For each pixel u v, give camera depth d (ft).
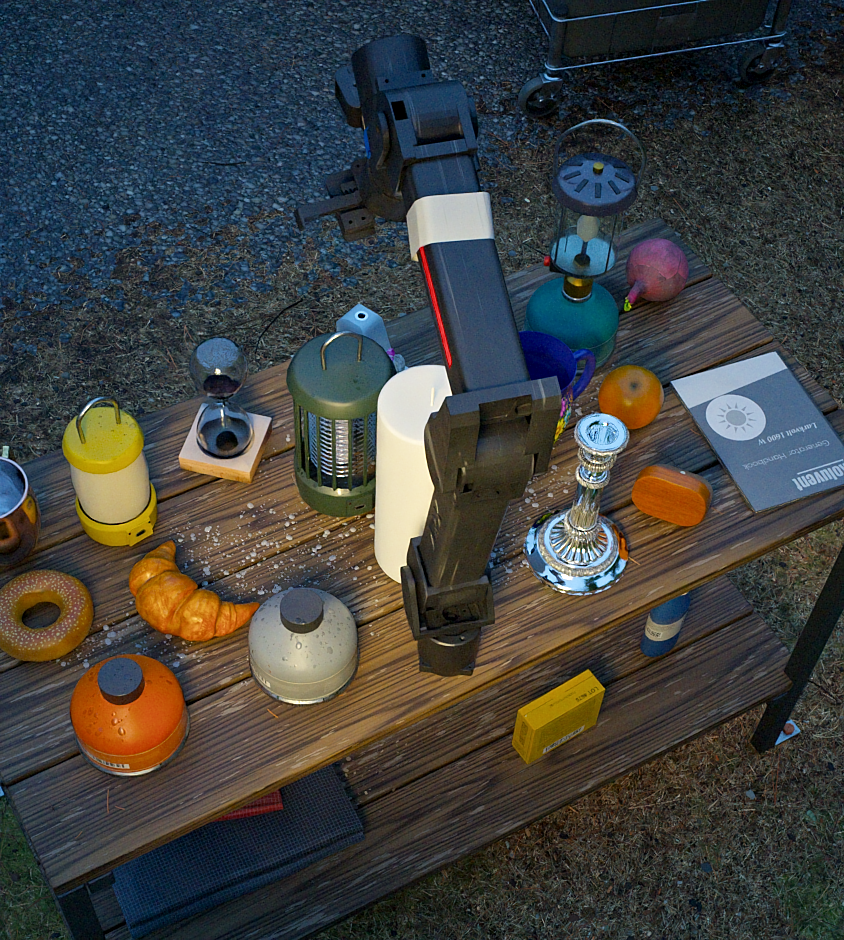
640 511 5.148
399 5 10.132
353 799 6.020
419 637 4.566
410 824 5.963
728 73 9.795
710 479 5.235
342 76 4.095
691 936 6.409
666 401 5.438
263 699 4.689
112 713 4.377
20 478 4.886
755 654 6.458
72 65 9.684
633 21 9.065
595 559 4.924
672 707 6.298
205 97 9.531
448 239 3.547
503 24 10.039
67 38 9.843
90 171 9.105
